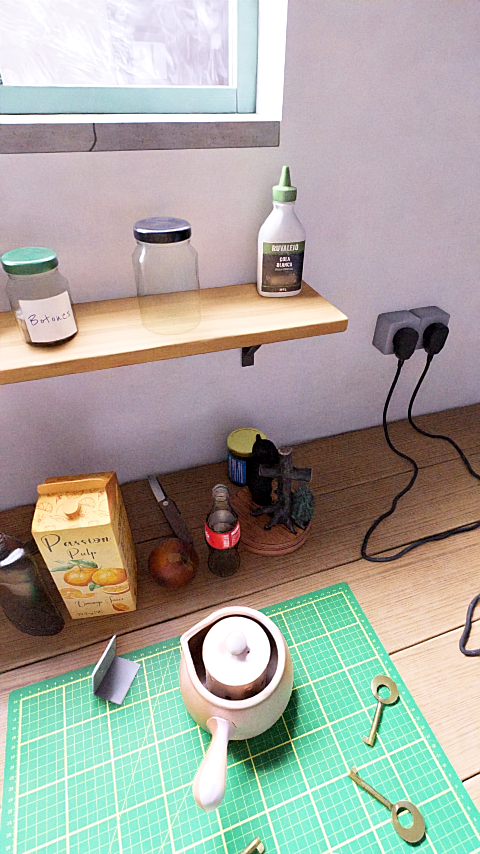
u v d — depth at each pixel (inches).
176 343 21.23
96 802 18.76
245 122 22.12
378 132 24.58
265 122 22.42
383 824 18.39
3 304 23.38
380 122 24.29
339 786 19.34
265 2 21.67
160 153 21.69
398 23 21.80
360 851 17.74
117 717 21.22
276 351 31.14
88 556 21.81
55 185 21.04
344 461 35.62
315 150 24.03
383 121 24.32
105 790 19.08
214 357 29.72
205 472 34.35
